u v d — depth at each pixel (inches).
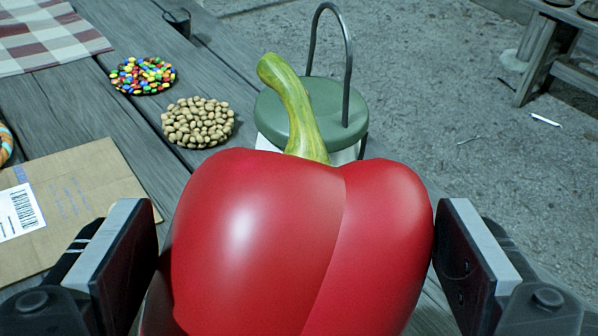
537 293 3.46
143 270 4.74
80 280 3.65
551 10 71.39
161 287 4.84
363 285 4.45
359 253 4.47
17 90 26.36
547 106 84.01
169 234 5.13
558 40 103.22
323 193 4.49
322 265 4.41
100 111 25.55
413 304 4.84
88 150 22.99
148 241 4.89
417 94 83.84
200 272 4.25
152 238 5.03
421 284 4.88
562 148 75.34
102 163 22.40
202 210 4.45
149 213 4.92
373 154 43.72
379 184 4.67
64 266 4.05
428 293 18.63
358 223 4.52
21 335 3.09
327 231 4.43
